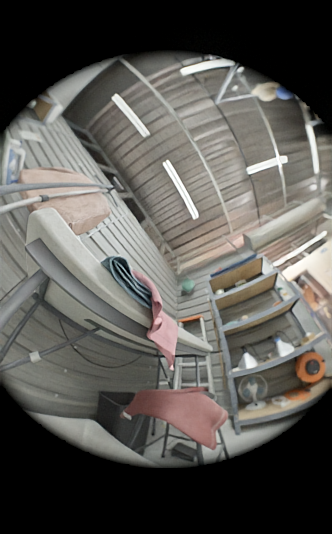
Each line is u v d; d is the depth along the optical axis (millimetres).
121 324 204
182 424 92
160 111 1065
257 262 1180
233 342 896
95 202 620
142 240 1706
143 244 1699
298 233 2332
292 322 602
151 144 1568
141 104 943
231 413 312
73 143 752
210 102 813
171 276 2196
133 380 515
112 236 1088
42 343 230
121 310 217
